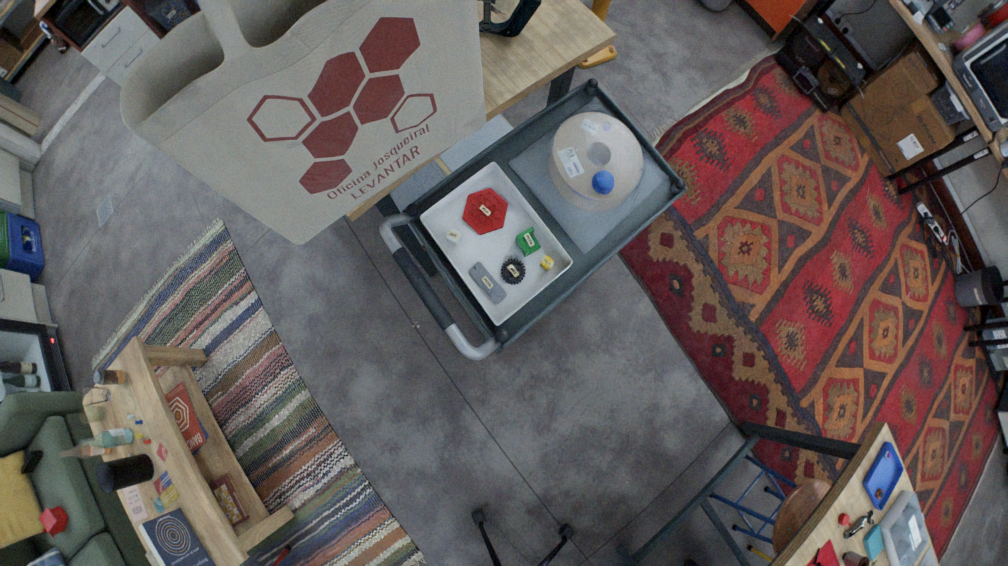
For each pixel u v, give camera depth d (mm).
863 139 1694
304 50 247
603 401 1495
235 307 1531
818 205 1644
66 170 1663
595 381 1507
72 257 1566
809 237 1614
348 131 362
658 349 1529
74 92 1773
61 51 1815
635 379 1509
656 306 1552
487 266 784
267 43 303
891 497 716
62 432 1062
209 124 257
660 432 1475
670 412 1488
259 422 1454
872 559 672
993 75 887
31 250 1525
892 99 1383
